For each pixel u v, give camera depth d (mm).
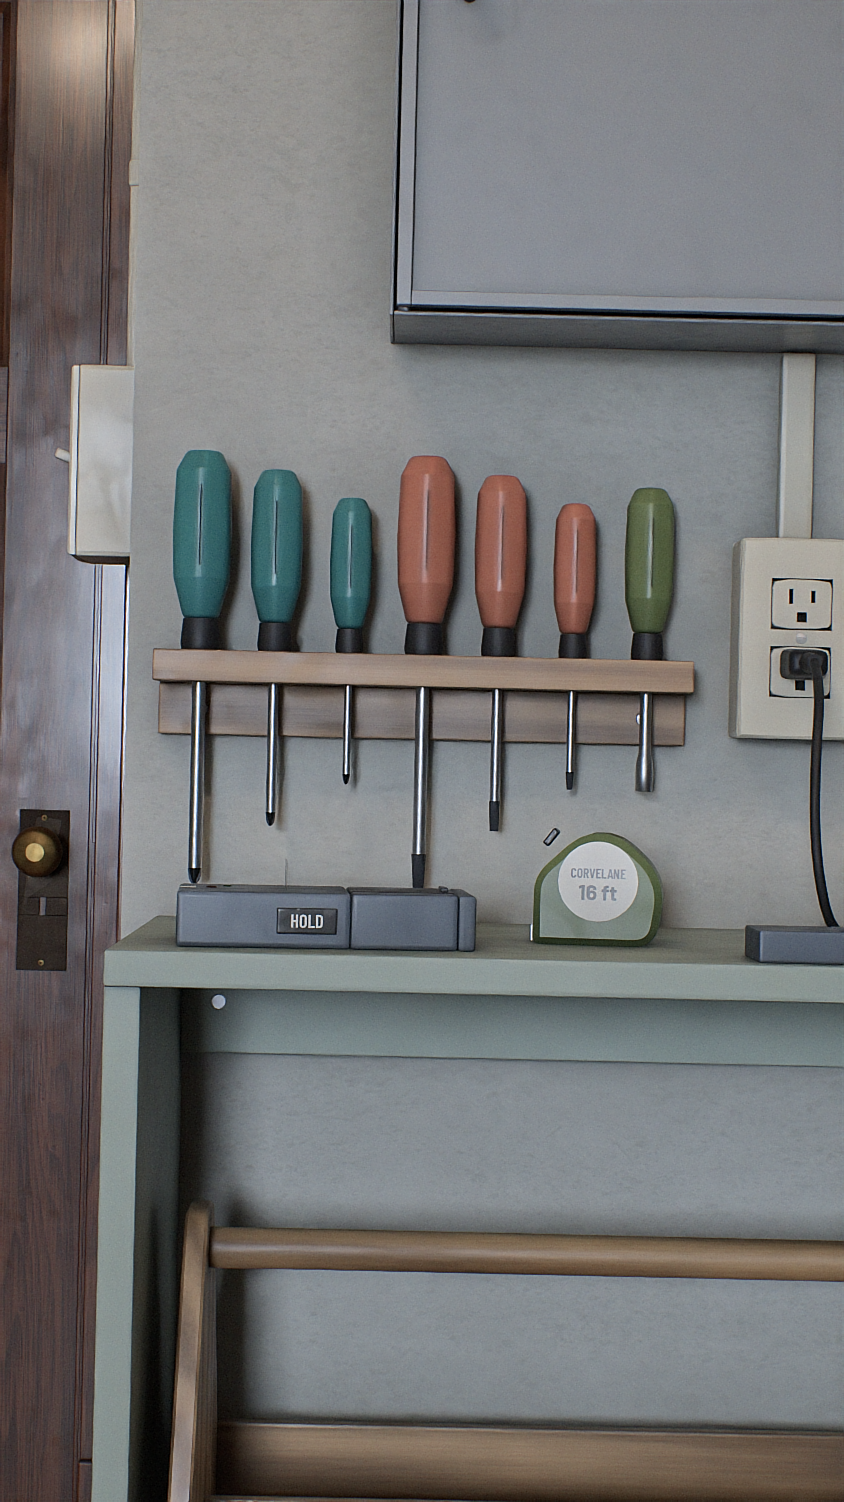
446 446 1436
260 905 1215
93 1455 1190
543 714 1424
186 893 1212
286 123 1436
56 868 2725
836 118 1339
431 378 1436
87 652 2728
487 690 1425
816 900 1438
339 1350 1436
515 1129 1437
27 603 2727
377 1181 1436
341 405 1436
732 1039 1419
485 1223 1437
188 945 1212
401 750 1436
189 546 1389
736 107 1339
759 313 1333
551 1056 1419
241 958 1186
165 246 1435
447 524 1394
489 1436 1392
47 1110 2727
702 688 1438
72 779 2728
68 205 2728
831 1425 1438
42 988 2727
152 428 1435
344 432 1436
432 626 1397
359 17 1436
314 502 1436
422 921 1221
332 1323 1436
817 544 1397
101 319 2692
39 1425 2727
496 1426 1395
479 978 1187
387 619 1436
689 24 1339
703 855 1438
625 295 1332
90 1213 2615
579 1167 1437
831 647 1397
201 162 1435
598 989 1187
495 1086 1437
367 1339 1436
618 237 1339
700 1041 1419
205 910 1212
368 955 1188
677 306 1332
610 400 1437
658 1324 1437
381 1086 1436
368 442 1436
